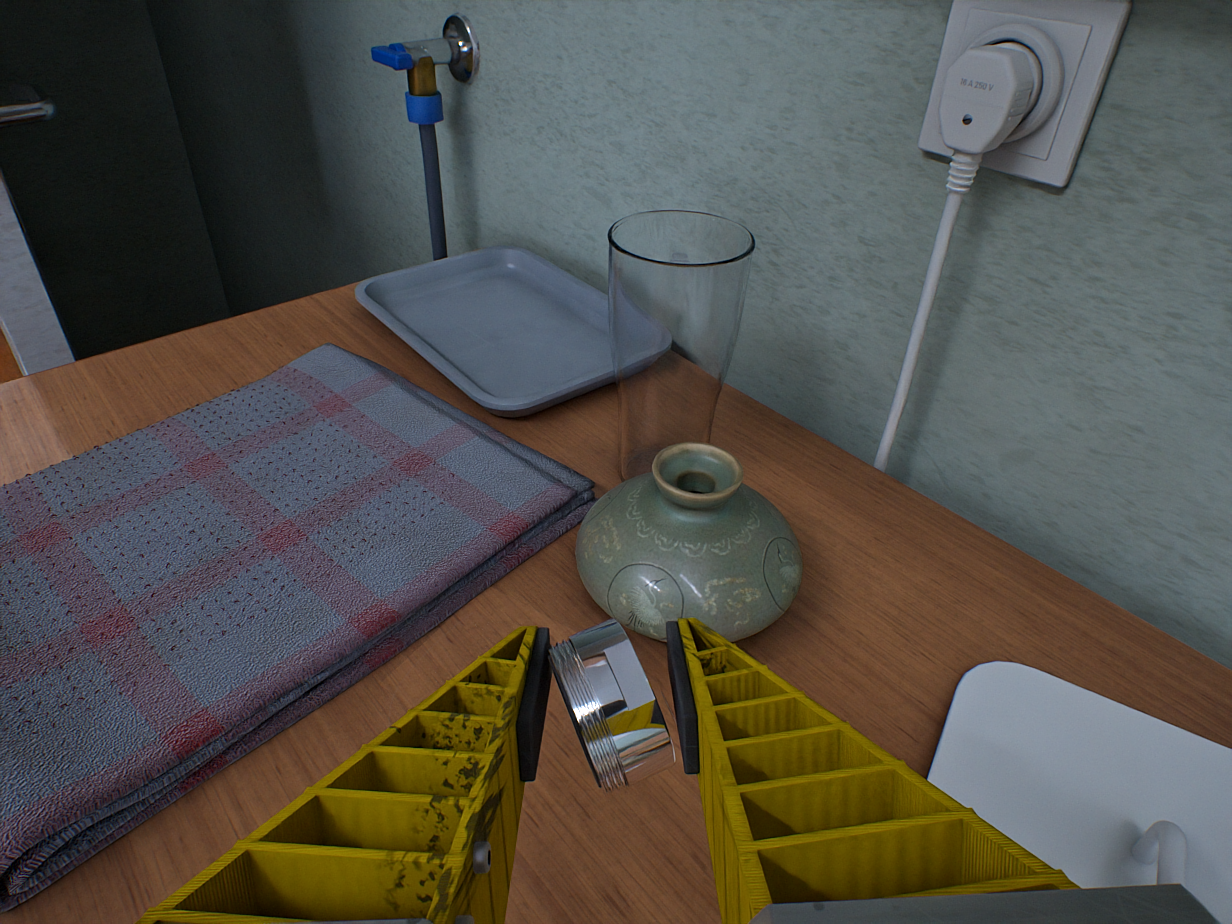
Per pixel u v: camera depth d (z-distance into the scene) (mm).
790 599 363
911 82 420
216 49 1223
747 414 542
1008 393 443
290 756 328
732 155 531
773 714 99
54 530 408
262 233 1385
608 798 317
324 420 493
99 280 1584
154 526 413
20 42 1332
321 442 475
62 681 332
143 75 1468
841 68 448
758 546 359
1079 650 383
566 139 657
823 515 459
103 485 436
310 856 71
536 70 654
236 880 71
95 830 291
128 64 1445
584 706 112
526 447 480
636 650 377
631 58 568
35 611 363
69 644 349
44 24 1341
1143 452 399
